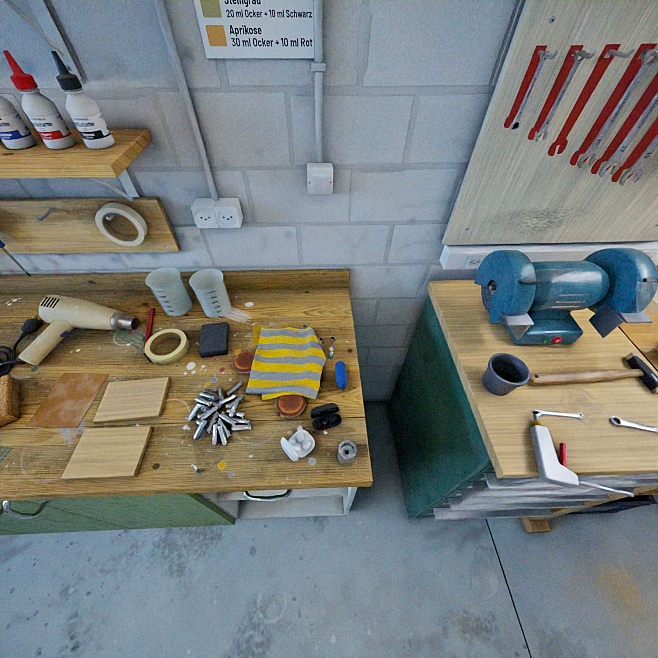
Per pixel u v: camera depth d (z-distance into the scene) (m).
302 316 0.887
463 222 0.793
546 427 0.629
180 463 0.620
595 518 1.299
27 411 0.693
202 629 1.077
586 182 0.724
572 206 0.770
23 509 0.838
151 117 0.624
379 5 0.513
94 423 0.675
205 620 1.091
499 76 0.575
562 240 0.848
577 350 0.784
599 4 0.499
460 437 0.779
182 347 0.781
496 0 0.514
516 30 0.525
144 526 1.138
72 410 0.694
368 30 0.535
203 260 0.899
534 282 0.646
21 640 1.061
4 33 0.526
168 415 0.687
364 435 0.659
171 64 0.562
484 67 0.580
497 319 0.730
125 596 1.133
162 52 0.549
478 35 0.546
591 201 0.761
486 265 0.771
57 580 1.163
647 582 1.165
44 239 0.806
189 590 1.144
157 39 0.536
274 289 0.962
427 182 0.744
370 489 1.367
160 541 1.241
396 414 1.430
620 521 1.292
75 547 1.229
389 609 1.111
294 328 0.849
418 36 0.544
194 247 0.864
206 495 0.878
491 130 0.632
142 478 0.602
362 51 0.556
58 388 0.730
